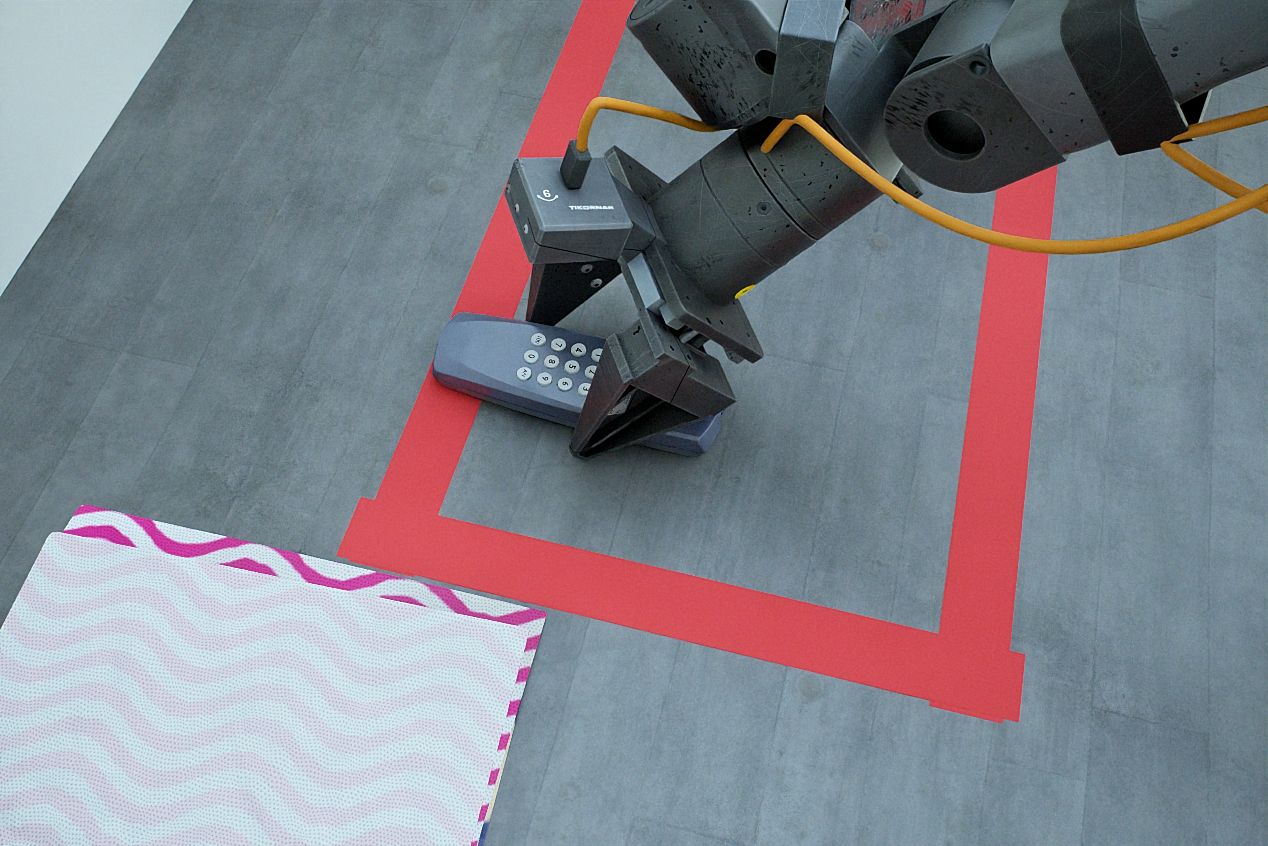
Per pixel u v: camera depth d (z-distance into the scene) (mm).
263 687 558
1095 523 610
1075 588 592
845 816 536
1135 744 553
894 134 481
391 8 801
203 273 688
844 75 501
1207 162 734
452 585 592
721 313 565
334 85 764
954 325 672
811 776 545
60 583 584
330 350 662
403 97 759
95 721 550
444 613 577
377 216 710
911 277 689
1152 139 420
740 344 563
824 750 551
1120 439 635
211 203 715
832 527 608
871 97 509
